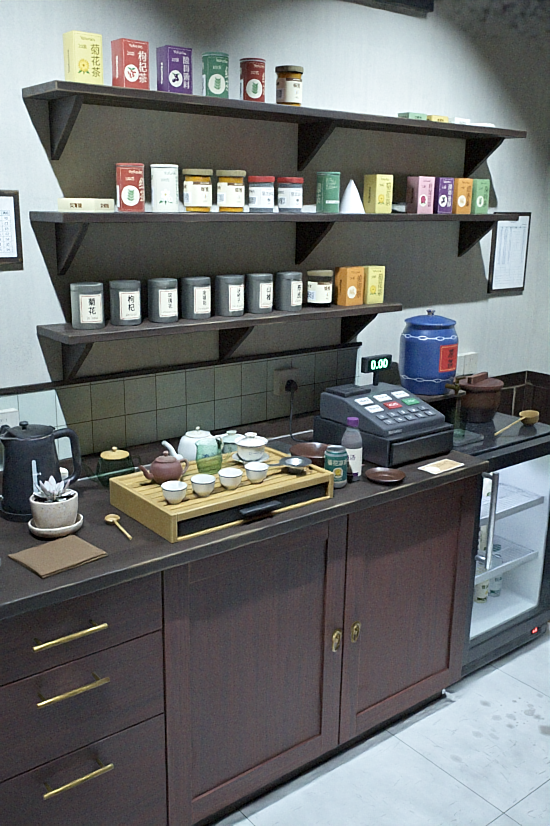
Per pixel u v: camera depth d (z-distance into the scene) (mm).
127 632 1856
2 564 1787
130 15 2149
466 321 3309
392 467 2484
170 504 1982
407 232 2983
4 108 1999
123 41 2008
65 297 2203
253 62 2253
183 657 1978
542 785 2415
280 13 2439
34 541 1909
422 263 3069
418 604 2551
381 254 2923
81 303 2080
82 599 1762
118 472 2399
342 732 2434
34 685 1732
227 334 2507
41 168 2087
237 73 2390
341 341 2878
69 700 1796
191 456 2384
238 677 2121
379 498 2266
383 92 2764
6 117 2006
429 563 2541
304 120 2460
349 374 2936
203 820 2227
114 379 2339
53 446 2048
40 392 2205
